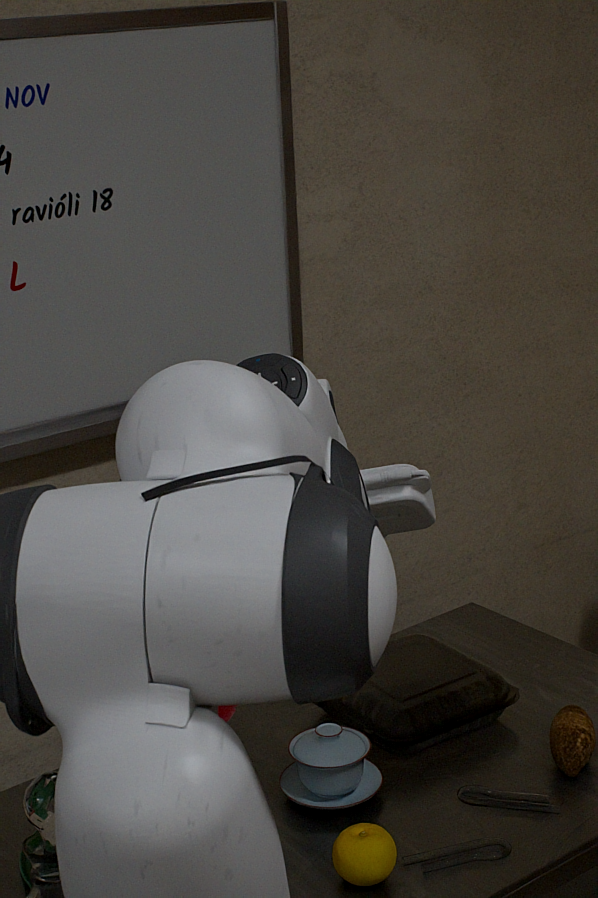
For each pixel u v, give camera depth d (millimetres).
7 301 1756
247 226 1951
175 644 670
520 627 2173
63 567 679
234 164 1916
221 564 667
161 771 655
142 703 678
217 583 665
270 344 2019
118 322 1859
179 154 1860
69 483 1880
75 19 1724
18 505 705
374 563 682
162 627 668
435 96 2120
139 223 1846
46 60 1718
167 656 673
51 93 1732
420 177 2137
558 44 2252
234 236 1941
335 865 1574
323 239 2050
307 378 1082
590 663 2052
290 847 1658
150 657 674
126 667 677
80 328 1827
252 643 667
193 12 1821
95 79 1763
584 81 2306
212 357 1963
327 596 662
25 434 1806
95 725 681
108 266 1832
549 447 2449
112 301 1847
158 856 647
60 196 1769
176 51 1824
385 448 2214
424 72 2097
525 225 2296
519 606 2492
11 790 1803
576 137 2323
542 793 1740
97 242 1815
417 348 2209
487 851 1633
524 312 2338
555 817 1691
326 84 1994
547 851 1627
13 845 1689
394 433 2219
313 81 1979
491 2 2147
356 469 1099
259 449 755
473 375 2298
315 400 1083
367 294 2123
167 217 1870
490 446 2358
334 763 1703
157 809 647
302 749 1728
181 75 1836
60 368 1821
